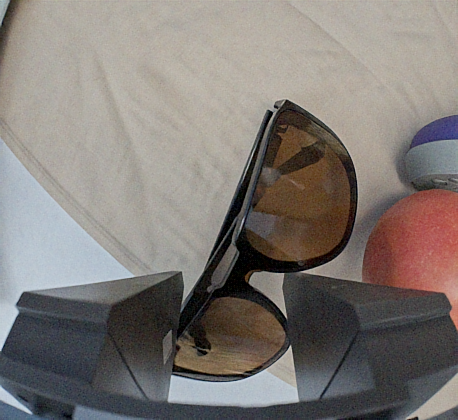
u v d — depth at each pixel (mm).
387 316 53
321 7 145
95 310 54
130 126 151
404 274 102
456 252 92
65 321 52
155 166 154
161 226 158
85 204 155
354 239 162
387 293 66
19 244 158
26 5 135
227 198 157
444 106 154
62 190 154
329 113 153
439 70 151
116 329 57
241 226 115
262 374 172
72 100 148
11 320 164
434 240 99
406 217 114
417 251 101
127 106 150
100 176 154
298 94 152
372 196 160
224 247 146
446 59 150
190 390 173
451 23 146
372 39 148
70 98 148
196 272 162
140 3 142
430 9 145
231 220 152
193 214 158
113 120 150
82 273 161
